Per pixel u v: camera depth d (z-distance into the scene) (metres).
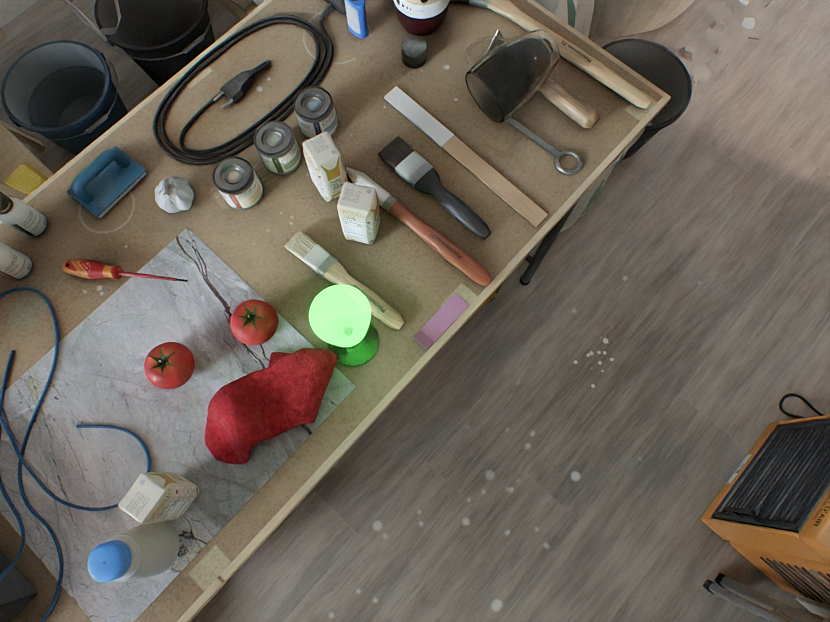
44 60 1.568
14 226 0.731
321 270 0.740
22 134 1.633
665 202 1.660
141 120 0.821
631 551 1.398
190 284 0.750
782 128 1.728
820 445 1.207
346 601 1.369
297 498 0.676
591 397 1.503
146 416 0.702
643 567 1.387
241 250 0.764
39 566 0.656
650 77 1.610
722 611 1.360
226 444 0.684
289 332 0.732
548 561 1.392
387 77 0.840
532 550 1.399
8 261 0.712
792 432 1.344
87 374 0.717
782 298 1.577
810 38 1.819
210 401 0.682
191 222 0.776
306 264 0.754
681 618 1.356
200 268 0.756
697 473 1.448
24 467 0.686
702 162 1.696
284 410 0.685
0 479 0.679
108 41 1.512
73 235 0.771
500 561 1.392
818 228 1.635
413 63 0.833
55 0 1.872
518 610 1.362
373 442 1.472
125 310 0.741
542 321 1.561
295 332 0.732
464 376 1.520
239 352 0.724
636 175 1.685
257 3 1.688
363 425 0.700
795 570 1.179
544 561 1.392
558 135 0.812
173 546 0.646
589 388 1.510
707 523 1.382
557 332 1.552
